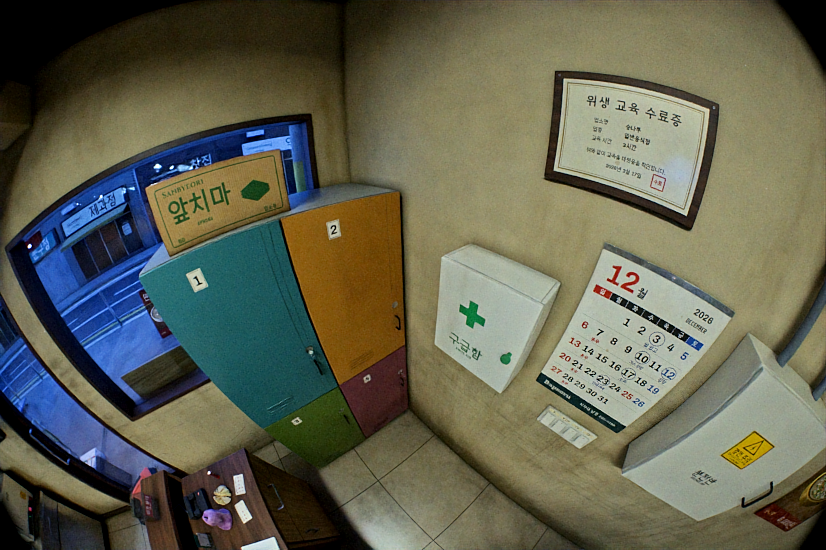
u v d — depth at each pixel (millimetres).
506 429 903
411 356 1350
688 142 164
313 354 810
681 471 205
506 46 324
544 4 200
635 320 372
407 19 428
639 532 361
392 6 422
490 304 538
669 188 230
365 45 598
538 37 264
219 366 574
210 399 967
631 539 391
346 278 816
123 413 510
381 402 1417
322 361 904
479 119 482
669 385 317
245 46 433
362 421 1366
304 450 1075
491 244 631
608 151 296
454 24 361
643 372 374
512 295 478
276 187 566
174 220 374
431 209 756
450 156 604
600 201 361
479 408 1008
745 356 132
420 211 801
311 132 833
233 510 470
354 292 871
